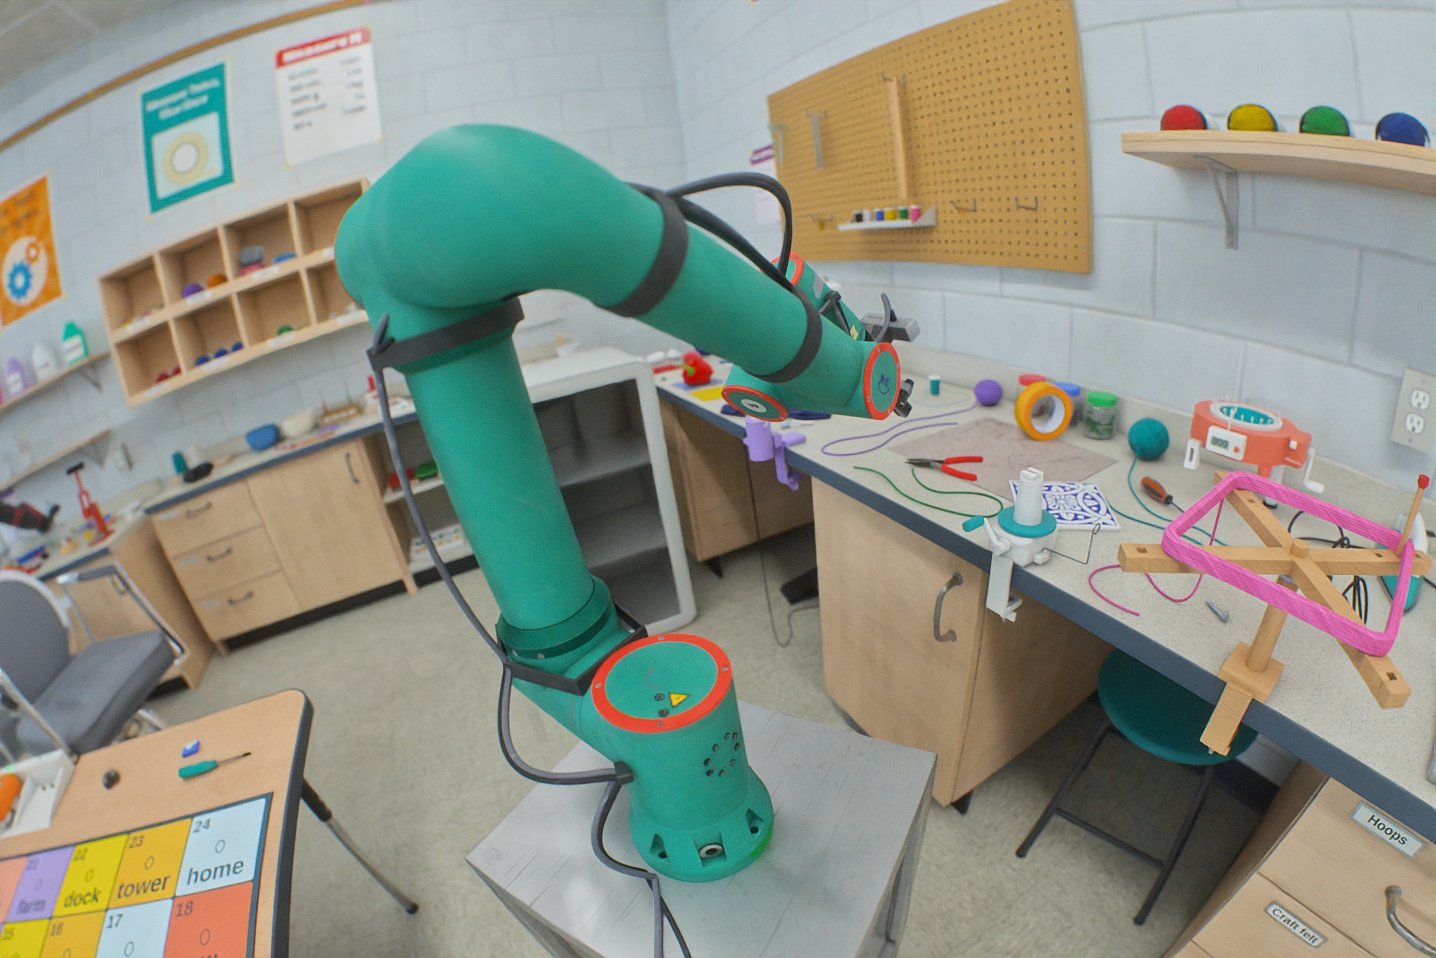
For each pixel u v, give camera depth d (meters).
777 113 1.697
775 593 1.993
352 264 0.328
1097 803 1.053
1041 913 0.860
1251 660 0.429
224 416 1.859
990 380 1.248
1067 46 0.805
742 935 0.427
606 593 0.532
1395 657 0.383
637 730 0.407
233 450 1.896
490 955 0.882
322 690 1.662
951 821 1.104
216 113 1.385
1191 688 0.484
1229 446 0.644
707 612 1.935
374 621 2.050
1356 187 0.486
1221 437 0.652
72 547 1.297
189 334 1.597
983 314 1.328
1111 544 0.700
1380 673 0.238
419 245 0.266
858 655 1.192
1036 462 0.962
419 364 0.358
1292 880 0.382
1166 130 0.635
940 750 1.004
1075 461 0.948
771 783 0.586
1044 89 0.899
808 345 0.459
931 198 1.295
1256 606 0.527
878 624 1.085
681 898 0.467
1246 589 0.348
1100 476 0.886
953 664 0.904
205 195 1.500
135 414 1.615
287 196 1.703
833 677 1.333
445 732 1.487
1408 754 0.284
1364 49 0.362
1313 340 0.651
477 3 1.743
